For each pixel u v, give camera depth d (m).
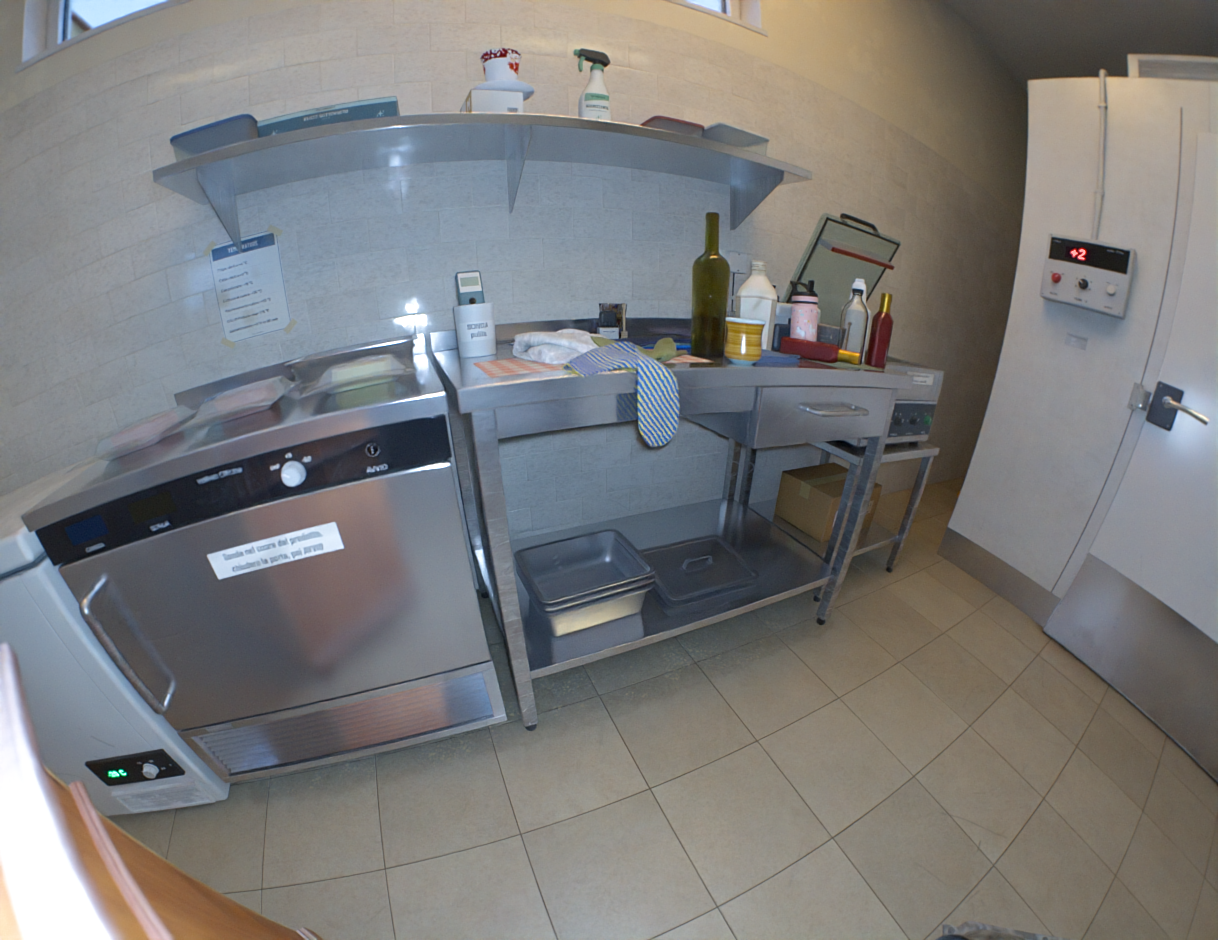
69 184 0.450
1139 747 0.763
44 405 0.715
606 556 1.345
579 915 0.745
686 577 1.300
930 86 1.006
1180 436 0.637
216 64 0.471
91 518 0.455
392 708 0.920
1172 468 0.689
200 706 0.705
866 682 1.218
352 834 0.872
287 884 0.741
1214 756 0.541
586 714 1.195
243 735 0.804
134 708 0.631
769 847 0.839
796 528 1.689
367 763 1.046
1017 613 1.411
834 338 0.970
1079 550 1.125
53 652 0.498
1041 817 0.722
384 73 0.675
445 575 0.775
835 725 1.100
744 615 1.521
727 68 0.894
